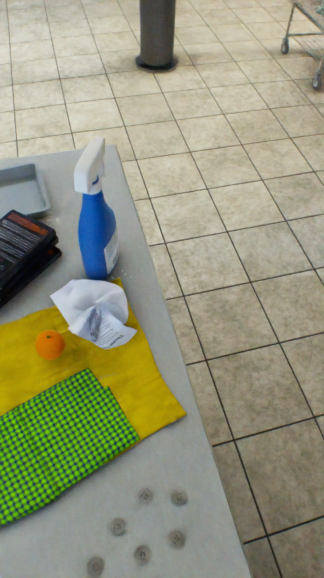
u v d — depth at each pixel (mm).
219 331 1739
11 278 756
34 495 583
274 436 1502
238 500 1375
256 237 2051
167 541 568
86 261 762
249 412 1548
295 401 1580
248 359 1671
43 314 764
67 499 593
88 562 547
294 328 1763
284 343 1720
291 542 1306
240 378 1623
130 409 671
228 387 1600
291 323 1776
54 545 558
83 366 710
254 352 1690
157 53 2832
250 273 1921
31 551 552
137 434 637
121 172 1000
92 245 720
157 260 1943
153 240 2013
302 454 1469
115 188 967
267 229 2085
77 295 753
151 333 753
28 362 710
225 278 1899
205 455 637
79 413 660
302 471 1436
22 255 759
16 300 781
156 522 581
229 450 1467
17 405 667
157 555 557
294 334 1746
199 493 606
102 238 719
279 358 1680
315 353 1700
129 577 540
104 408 666
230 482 1407
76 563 547
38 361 712
